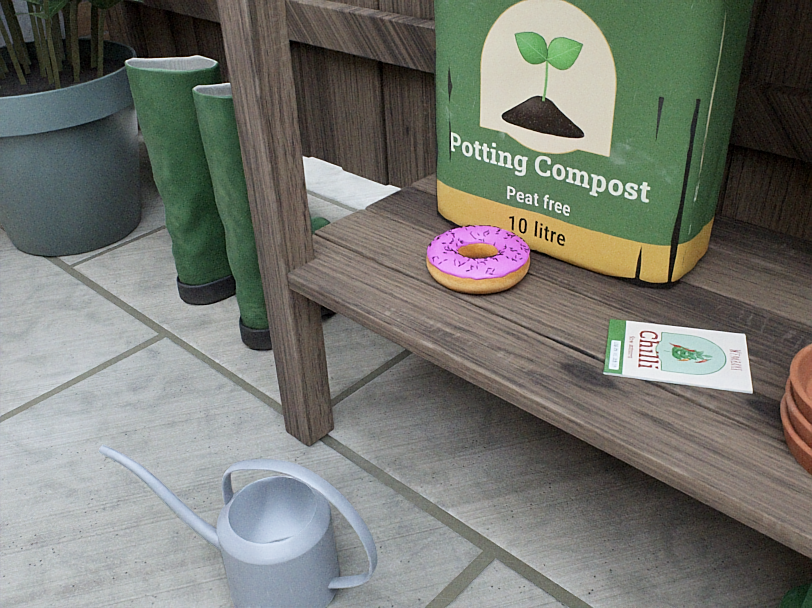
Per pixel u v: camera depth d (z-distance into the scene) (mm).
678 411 638
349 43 1317
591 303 774
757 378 669
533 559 823
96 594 809
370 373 1098
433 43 1194
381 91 1366
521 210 839
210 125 966
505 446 965
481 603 782
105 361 1145
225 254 1238
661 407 643
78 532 877
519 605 779
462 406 1029
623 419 633
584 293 792
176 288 1302
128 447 989
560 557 824
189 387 1084
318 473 940
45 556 851
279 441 988
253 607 755
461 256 793
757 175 984
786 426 584
